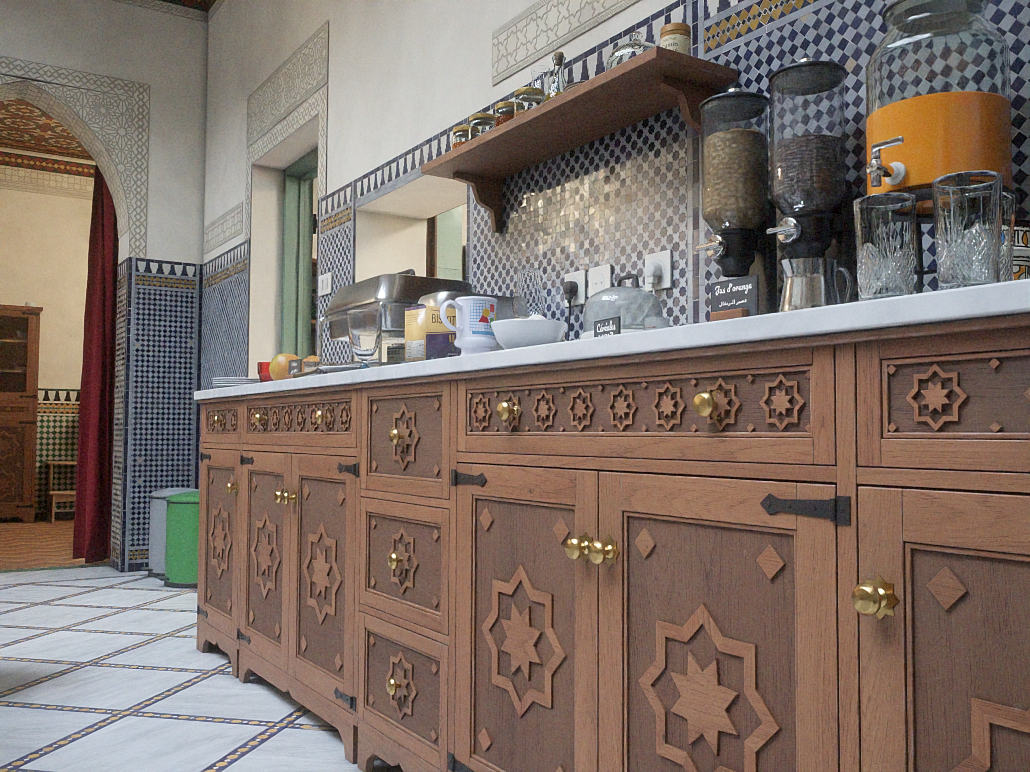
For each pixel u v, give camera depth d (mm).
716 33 1987
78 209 8454
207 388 5234
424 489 1905
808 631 1093
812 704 1086
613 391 1413
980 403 935
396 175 3277
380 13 3438
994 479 914
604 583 1411
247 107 4760
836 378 1071
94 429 5351
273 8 4472
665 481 1306
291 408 2594
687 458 1271
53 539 6666
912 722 983
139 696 2711
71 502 8333
